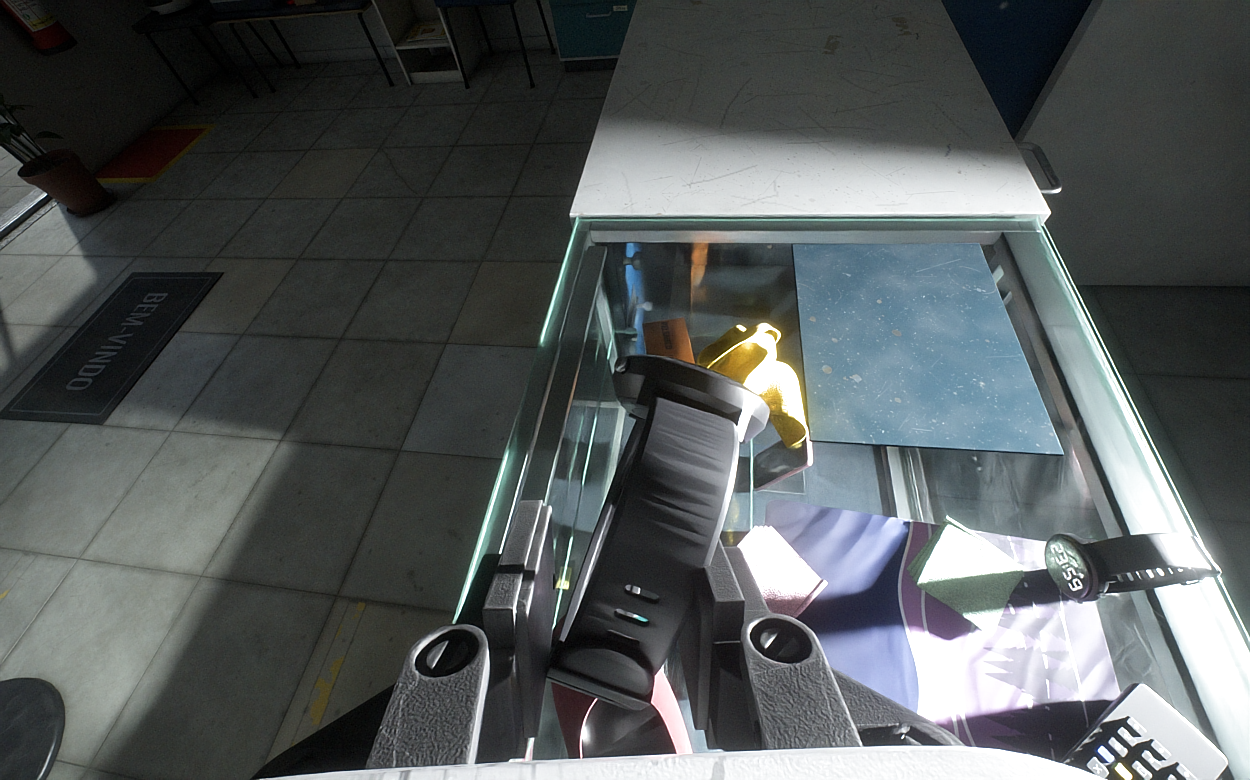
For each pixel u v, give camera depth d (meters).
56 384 1.936
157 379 1.898
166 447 1.708
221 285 2.183
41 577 1.483
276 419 1.725
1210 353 1.480
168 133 3.106
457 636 0.079
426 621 1.292
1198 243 1.487
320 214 2.413
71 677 1.310
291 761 0.062
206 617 1.361
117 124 3.007
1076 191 1.399
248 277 2.194
